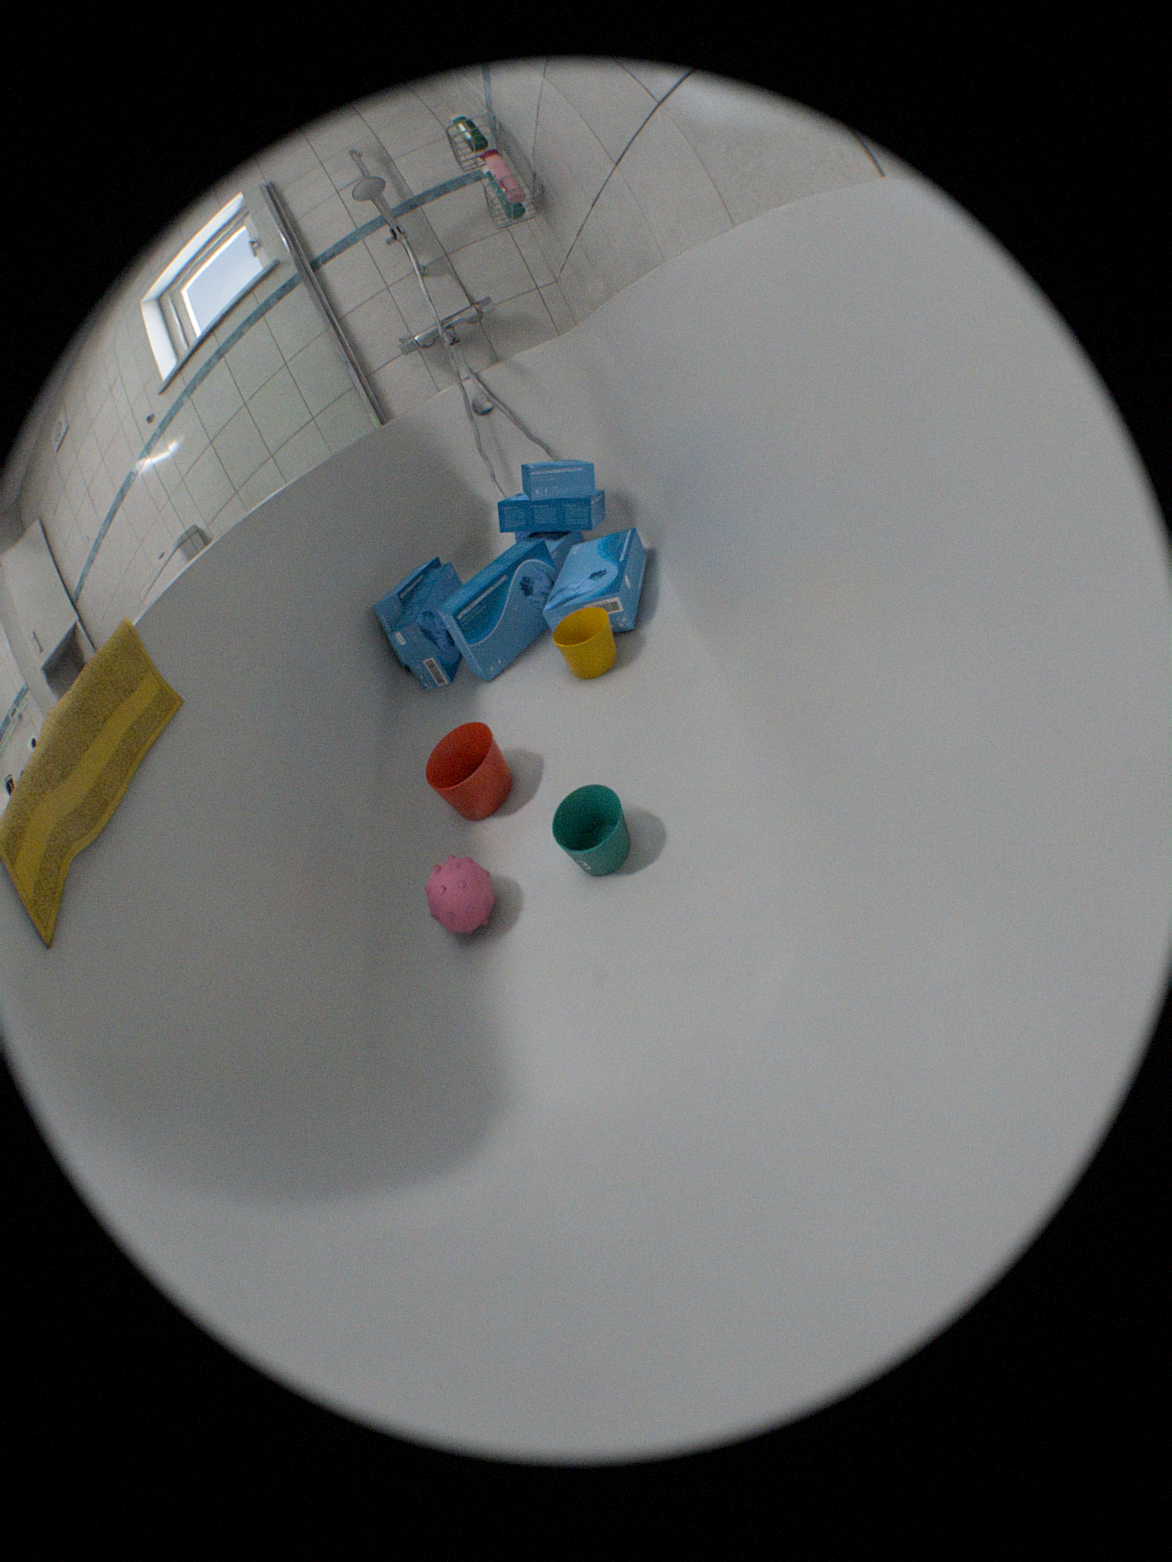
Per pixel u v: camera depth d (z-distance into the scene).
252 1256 0.059
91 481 0.663
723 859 0.368
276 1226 0.100
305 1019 0.323
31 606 0.586
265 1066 0.247
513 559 0.630
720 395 0.269
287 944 0.357
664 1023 0.300
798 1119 0.159
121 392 0.492
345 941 0.425
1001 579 0.074
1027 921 0.063
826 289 0.090
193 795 0.310
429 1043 0.352
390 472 0.959
